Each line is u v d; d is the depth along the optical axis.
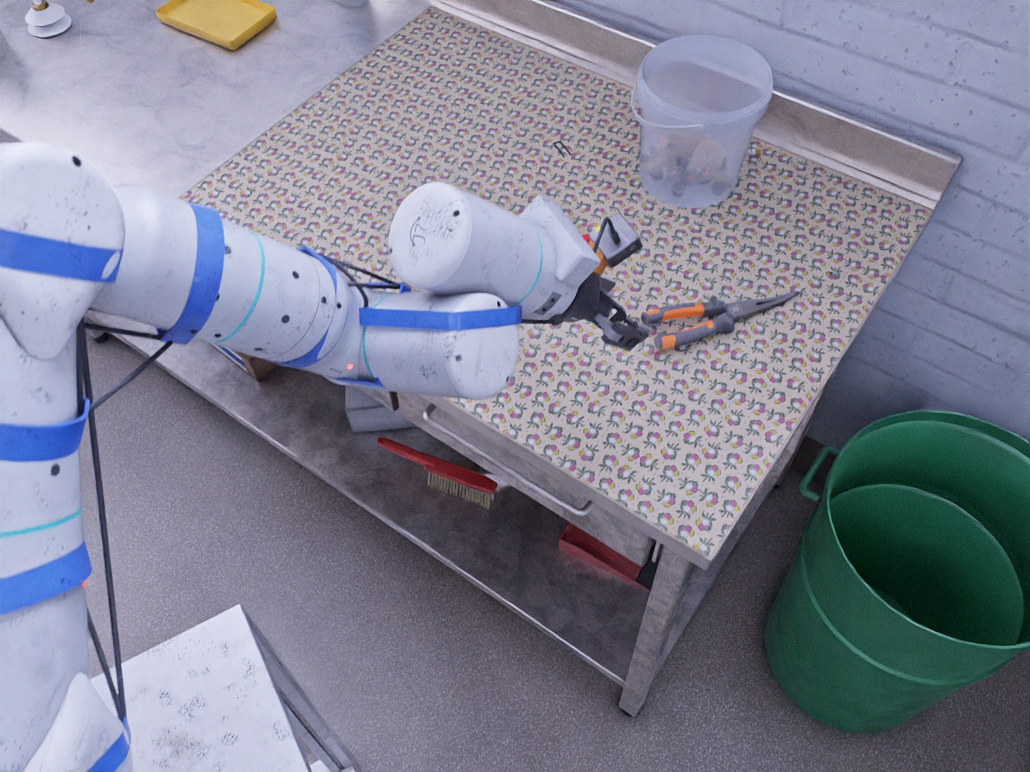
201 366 2.133
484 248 0.791
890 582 1.905
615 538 1.231
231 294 0.709
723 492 1.092
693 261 1.314
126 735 0.649
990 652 1.268
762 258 1.313
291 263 0.760
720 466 1.113
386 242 1.354
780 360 1.205
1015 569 1.560
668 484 1.100
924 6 1.210
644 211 1.377
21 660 0.558
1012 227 1.355
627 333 0.980
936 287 1.516
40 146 0.526
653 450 1.129
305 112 1.540
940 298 1.527
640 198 1.394
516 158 1.456
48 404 0.555
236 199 1.418
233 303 0.714
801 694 1.758
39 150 0.524
